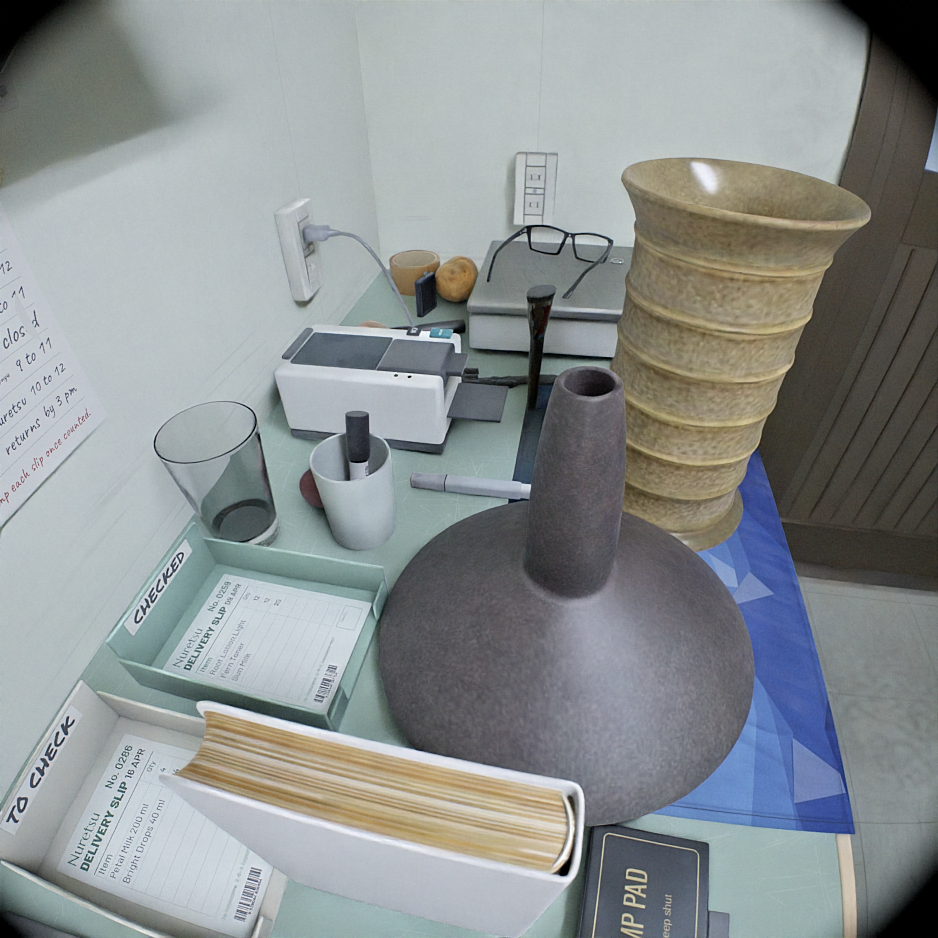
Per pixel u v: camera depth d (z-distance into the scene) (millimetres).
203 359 568
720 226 312
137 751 376
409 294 949
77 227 384
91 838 329
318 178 763
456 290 879
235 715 193
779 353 379
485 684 351
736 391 395
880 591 1381
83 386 412
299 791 174
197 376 562
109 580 469
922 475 1200
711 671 356
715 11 684
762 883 303
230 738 187
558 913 302
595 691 333
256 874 317
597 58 766
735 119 779
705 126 797
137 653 411
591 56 766
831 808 330
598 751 324
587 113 824
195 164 504
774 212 405
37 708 396
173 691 407
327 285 845
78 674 439
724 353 374
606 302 712
